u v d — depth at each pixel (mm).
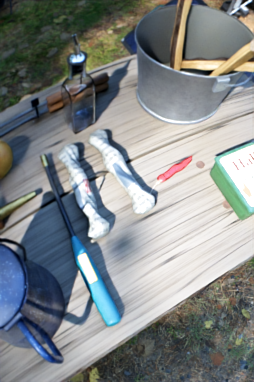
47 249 488
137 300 529
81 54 388
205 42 600
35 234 484
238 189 578
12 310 299
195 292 571
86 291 501
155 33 528
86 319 491
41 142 514
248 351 1389
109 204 544
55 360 352
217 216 614
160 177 578
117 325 509
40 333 402
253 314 1430
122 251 537
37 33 1294
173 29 532
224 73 483
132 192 538
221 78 487
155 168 589
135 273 537
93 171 544
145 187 575
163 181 584
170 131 617
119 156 536
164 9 484
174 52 571
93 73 580
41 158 491
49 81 1287
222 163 578
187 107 567
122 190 558
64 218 491
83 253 486
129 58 619
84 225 520
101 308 480
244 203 577
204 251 590
